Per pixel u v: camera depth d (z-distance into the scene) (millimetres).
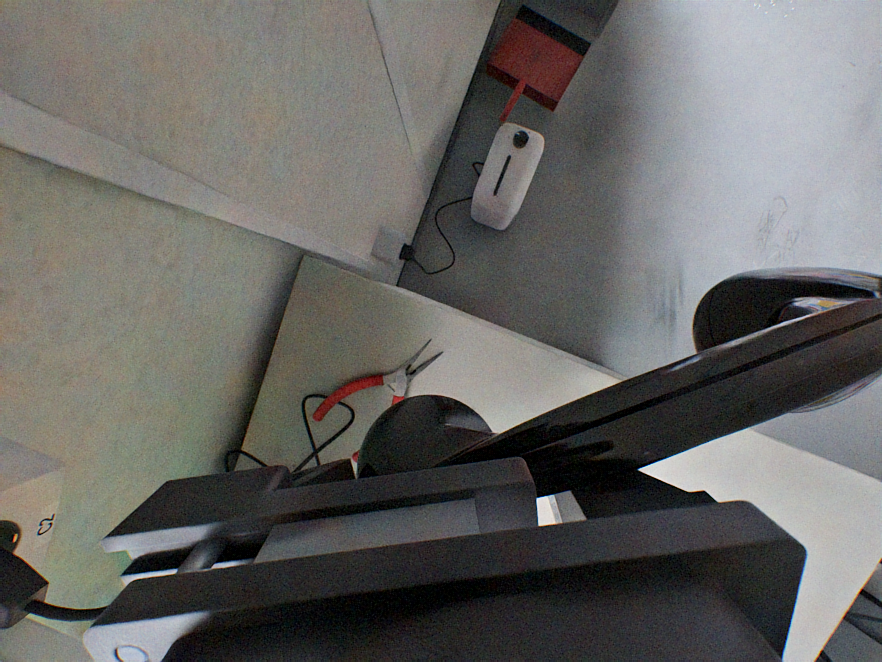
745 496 360
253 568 52
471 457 92
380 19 363
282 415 383
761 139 970
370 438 126
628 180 1007
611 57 970
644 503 81
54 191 154
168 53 178
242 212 259
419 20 464
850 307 89
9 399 168
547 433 88
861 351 83
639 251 1029
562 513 100
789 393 83
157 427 276
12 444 154
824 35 929
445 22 566
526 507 63
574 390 358
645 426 81
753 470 356
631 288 1044
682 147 987
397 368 368
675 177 998
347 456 384
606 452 85
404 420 121
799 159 970
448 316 357
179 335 261
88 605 277
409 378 357
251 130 252
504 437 90
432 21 510
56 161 142
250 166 265
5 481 136
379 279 802
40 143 135
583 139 1002
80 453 218
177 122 197
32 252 155
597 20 961
